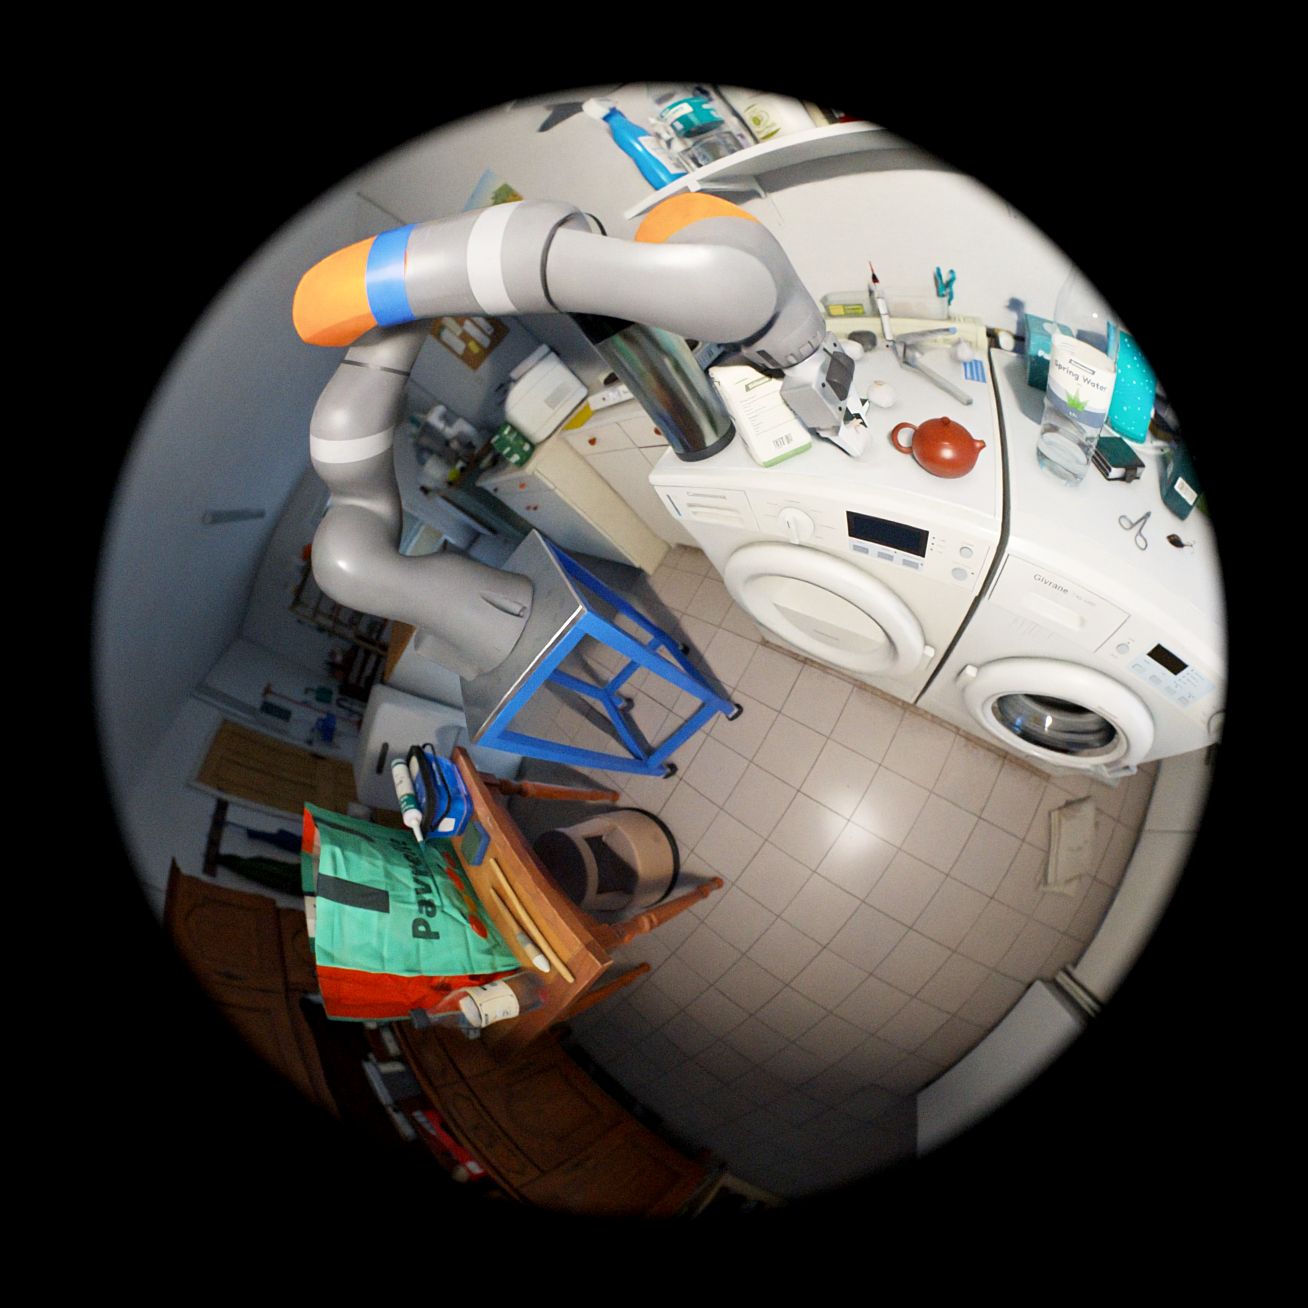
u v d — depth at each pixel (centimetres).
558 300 17.2
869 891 73.2
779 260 12.8
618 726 123.4
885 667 66.6
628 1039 81.6
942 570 33.8
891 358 38.2
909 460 31.7
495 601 59.7
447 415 210.0
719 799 113.0
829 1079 40.0
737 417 37.1
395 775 64.0
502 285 14.9
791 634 90.2
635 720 145.7
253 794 102.6
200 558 68.7
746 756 114.0
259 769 121.5
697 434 47.7
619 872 97.6
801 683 112.8
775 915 85.2
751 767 111.5
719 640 137.8
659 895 101.9
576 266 13.4
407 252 8.3
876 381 32.8
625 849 100.1
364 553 37.7
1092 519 14.1
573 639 58.6
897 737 87.7
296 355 61.0
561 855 88.5
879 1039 42.4
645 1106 56.5
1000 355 23.5
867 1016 50.3
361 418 23.7
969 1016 29.1
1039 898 36.5
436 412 164.6
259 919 39.3
